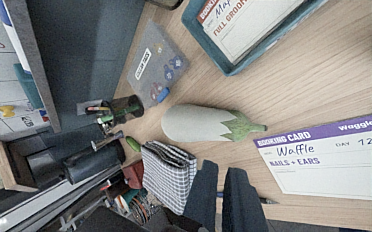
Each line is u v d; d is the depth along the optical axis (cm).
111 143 60.1
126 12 26.7
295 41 14.0
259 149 19.7
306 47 13.6
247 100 19.0
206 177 6.8
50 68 27.6
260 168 20.6
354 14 11.2
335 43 12.3
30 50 16.6
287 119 16.5
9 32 15.7
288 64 14.9
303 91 14.8
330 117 14.0
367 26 11.0
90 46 28.6
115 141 60.4
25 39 15.4
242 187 6.3
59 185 63.1
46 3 19.0
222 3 16.7
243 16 15.6
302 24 13.4
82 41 26.7
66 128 52.8
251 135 20.1
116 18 26.6
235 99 20.1
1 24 17.3
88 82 37.6
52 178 110.7
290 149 17.0
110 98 52.8
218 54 19.2
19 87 26.0
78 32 24.8
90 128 66.4
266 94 17.2
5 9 13.8
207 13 18.2
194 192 5.9
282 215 20.5
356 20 11.3
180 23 22.6
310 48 13.5
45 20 20.6
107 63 35.6
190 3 17.2
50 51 24.9
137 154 52.3
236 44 17.0
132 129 48.5
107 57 33.8
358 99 12.4
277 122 17.3
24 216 51.8
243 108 19.7
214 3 17.3
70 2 20.4
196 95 24.7
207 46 18.6
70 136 61.1
